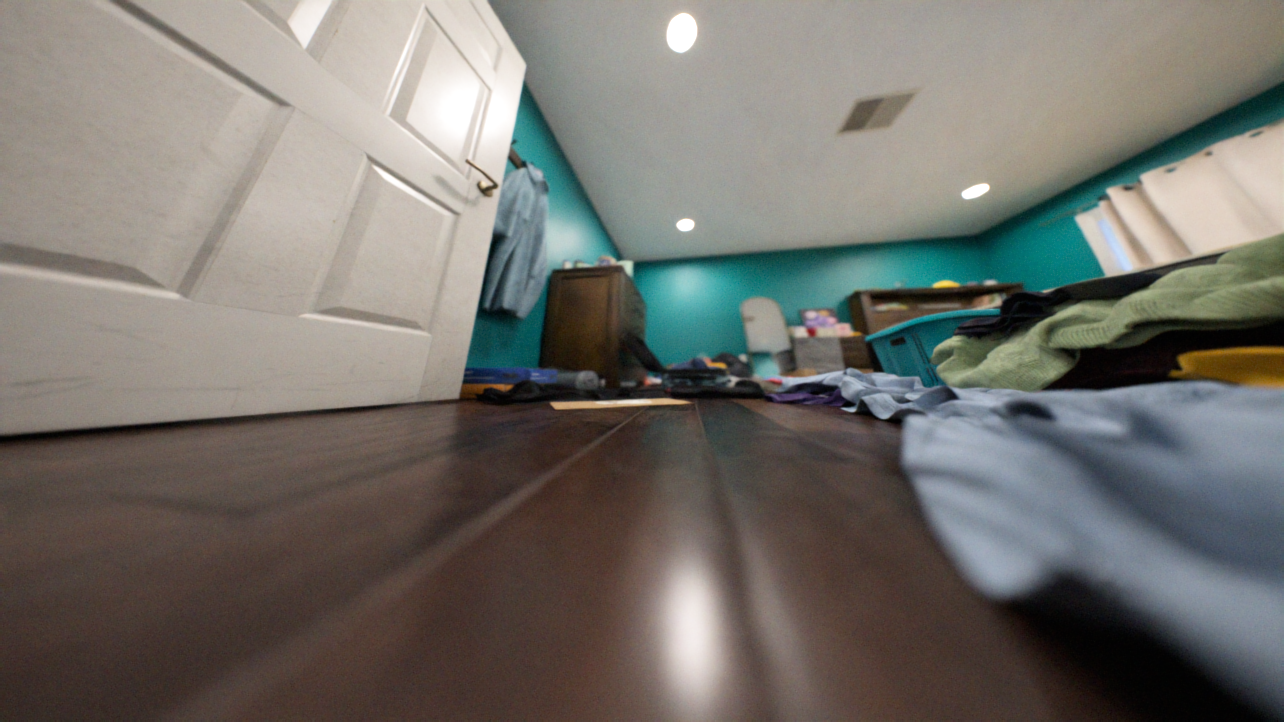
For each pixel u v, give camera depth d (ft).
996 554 0.314
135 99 1.143
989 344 1.881
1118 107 5.262
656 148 6.244
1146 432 0.451
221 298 1.309
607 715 0.179
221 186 1.343
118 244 1.091
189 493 0.514
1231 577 0.256
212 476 0.601
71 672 0.203
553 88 4.956
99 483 0.560
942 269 9.793
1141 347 1.273
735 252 11.391
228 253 1.337
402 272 2.095
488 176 2.739
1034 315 1.672
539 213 4.361
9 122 0.931
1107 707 0.184
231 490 0.528
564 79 4.806
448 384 2.388
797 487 0.553
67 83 1.021
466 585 0.290
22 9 0.960
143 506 0.462
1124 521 0.310
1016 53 4.396
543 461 0.718
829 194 7.780
